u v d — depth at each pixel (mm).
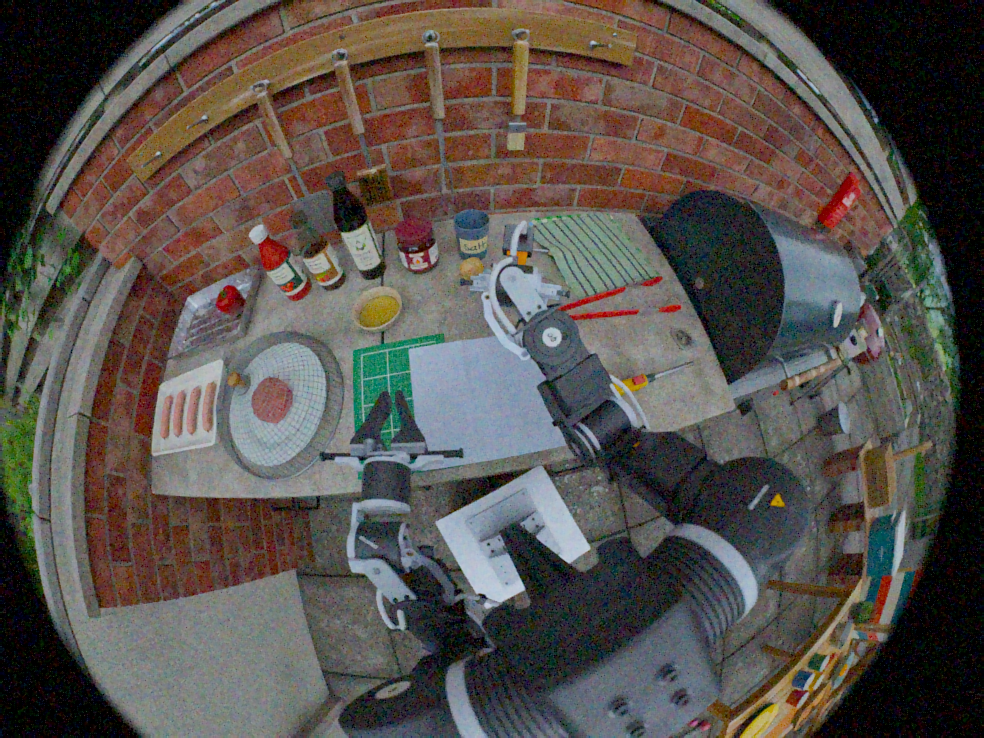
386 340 532
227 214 442
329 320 554
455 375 499
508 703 100
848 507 871
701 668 74
